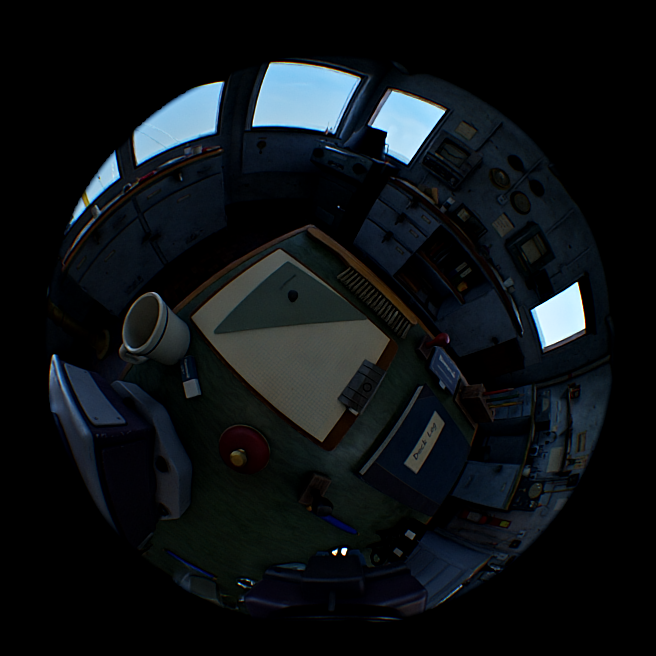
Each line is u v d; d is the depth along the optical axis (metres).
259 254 0.284
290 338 0.248
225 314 0.228
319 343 0.259
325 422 0.224
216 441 0.172
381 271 1.610
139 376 0.149
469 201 0.746
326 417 0.226
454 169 0.541
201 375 0.194
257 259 0.279
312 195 1.580
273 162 0.946
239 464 0.136
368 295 0.315
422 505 0.191
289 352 0.241
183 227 0.798
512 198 0.380
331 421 0.226
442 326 1.447
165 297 0.908
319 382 0.240
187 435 0.158
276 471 0.184
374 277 0.328
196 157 0.365
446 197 0.877
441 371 0.308
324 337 0.264
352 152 0.675
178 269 1.004
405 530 0.159
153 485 0.070
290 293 0.247
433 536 0.613
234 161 0.787
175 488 0.090
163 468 0.091
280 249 0.296
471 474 0.964
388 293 0.325
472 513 0.631
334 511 0.178
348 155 0.683
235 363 0.212
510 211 0.491
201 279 1.055
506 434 1.106
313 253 0.321
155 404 0.139
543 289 0.540
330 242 0.327
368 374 0.254
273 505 0.160
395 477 0.203
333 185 1.078
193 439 0.160
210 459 0.159
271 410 0.212
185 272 1.021
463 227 0.869
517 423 0.906
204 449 0.161
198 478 0.139
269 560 0.098
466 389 0.310
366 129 0.540
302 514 0.165
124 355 0.102
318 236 0.324
